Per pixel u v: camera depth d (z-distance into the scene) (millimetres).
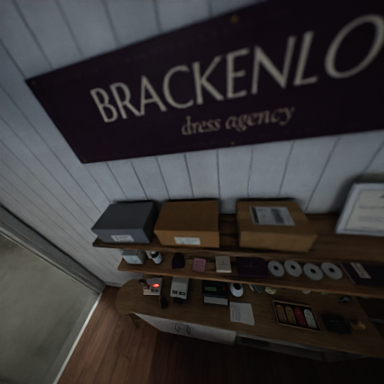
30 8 411
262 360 1331
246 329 909
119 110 526
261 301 1005
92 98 516
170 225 645
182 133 542
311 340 826
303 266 794
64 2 393
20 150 758
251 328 909
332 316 875
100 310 1898
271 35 355
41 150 735
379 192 505
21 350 1717
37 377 1513
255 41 366
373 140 476
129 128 563
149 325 1682
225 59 396
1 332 1906
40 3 402
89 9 393
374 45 339
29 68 508
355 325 829
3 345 1789
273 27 347
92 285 1932
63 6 398
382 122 426
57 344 1699
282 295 1010
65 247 1509
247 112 465
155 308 1086
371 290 668
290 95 421
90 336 1702
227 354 1399
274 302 984
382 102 399
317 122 452
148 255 984
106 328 1734
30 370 1565
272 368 1286
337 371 1214
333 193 621
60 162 765
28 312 2043
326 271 742
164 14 377
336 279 723
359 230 579
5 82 552
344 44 345
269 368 1289
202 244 655
